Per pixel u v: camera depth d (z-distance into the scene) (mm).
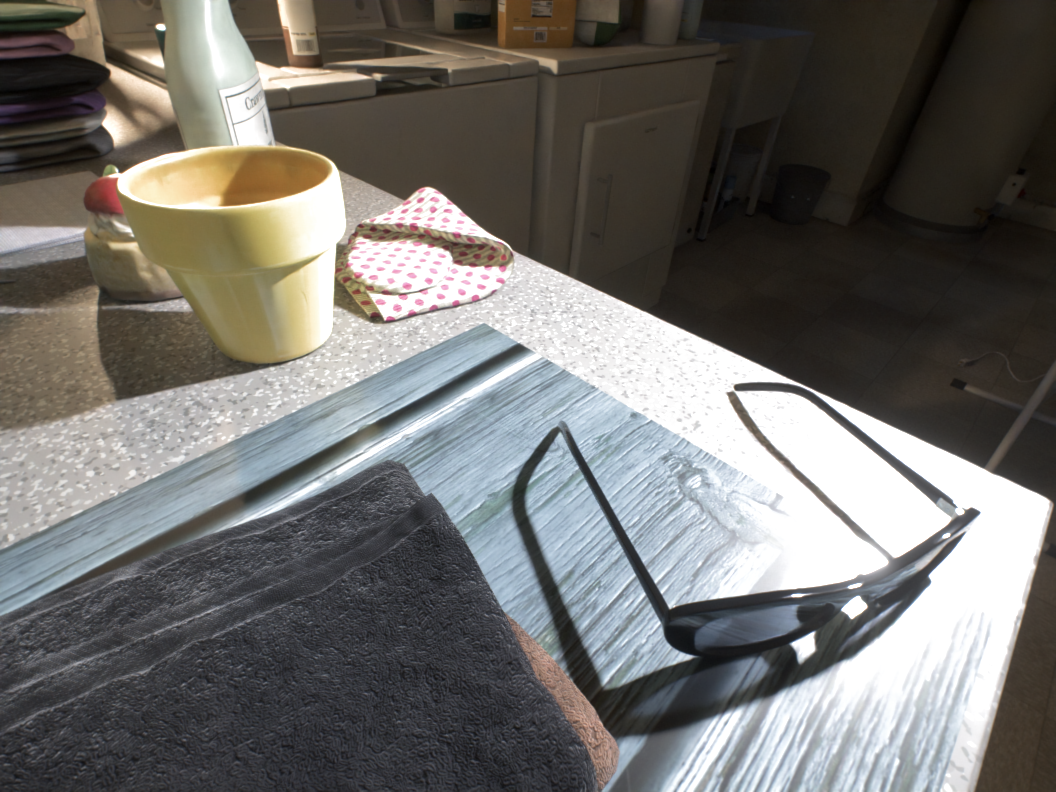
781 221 3056
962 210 2876
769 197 3287
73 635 178
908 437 301
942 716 188
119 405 290
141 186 285
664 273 2114
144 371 312
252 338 304
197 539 211
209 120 403
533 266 439
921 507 262
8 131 528
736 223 3021
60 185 505
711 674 195
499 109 1227
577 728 162
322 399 300
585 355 347
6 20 489
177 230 251
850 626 212
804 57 2602
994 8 2482
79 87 553
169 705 150
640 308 2132
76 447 265
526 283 417
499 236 1414
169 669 157
